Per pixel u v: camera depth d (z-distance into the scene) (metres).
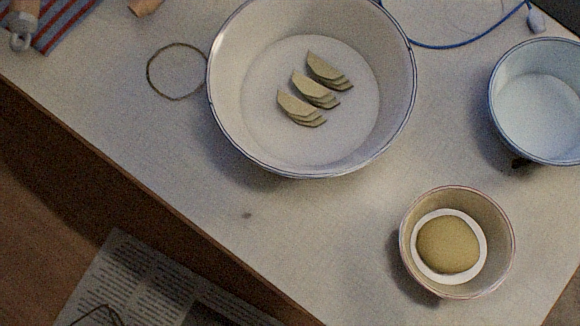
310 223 0.574
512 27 0.620
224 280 0.889
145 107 0.607
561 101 0.594
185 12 0.632
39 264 0.901
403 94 0.550
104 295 0.881
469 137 0.591
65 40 0.627
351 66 0.609
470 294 0.521
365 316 0.551
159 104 0.607
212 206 0.580
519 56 0.575
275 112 0.598
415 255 0.560
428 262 0.549
